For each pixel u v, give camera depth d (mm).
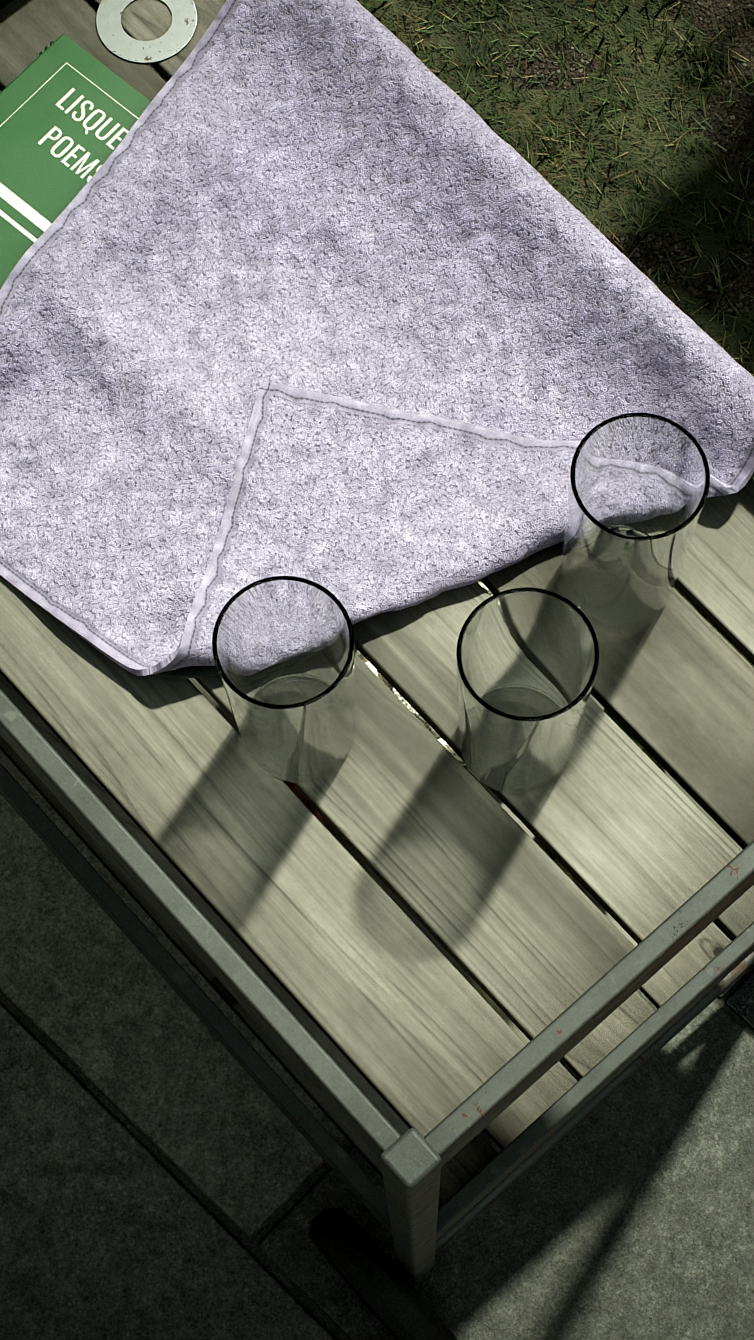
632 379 1305
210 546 1289
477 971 1228
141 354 1317
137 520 1293
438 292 1332
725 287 2136
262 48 1367
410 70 1336
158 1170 1919
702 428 1288
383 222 1343
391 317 1333
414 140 1337
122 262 1332
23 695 1276
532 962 1229
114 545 1289
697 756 1261
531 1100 1693
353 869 1245
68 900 1986
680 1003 1673
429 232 1337
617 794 1255
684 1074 1937
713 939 1727
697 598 1288
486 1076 1211
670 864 1243
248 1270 1894
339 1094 1170
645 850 1246
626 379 1306
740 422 1276
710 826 1249
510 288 1323
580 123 2197
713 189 2175
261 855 1248
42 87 1362
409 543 1280
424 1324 1747
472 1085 1210
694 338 1285
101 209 1332
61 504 1303
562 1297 1885
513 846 1247
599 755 1262
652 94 2205
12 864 1996
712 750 1262
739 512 1302
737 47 2221
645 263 2154
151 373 1313
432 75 1338
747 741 1263
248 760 1263
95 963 1970
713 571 1292
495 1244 1898
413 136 1337
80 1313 1886
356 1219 1905
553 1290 1887
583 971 1227
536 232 1313
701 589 1289
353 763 1262
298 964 1230
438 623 1285
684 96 2204
